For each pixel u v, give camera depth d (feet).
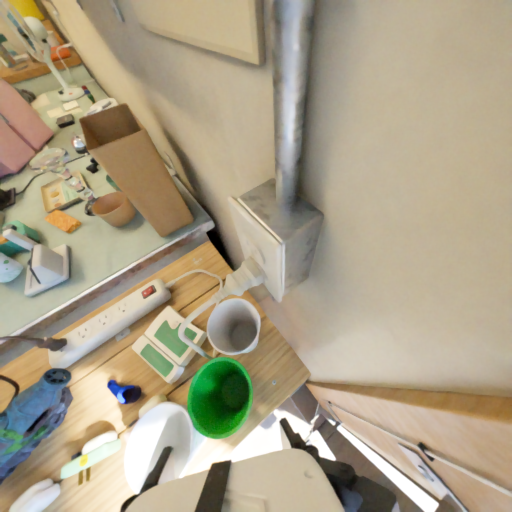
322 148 0.391
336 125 0.340
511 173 0.209
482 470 0.447
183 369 1.163
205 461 0.953
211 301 0.643
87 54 2.944
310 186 0.483
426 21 0.199
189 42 0.531
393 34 0.223
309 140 0.407
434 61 0.209
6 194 2.225
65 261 1.575
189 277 1.511
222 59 0.489
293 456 0.352
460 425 0.421
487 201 0.236
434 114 0.232
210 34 0.443
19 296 1.492
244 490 0.295
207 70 0.570
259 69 0.410
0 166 2.370
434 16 0.193
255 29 0.343
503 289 0.273
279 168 0.432
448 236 0.293
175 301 1.416
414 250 0.350
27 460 1.021
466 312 0.335
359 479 0.369
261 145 0.557
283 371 1.120
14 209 2.091
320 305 0.868
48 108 3.686
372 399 0.805
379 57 0.244
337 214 0.460
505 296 0.276
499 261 0.259
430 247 0.324
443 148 0.242
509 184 0.214
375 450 1.703
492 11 0.168
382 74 0.251
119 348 1.278
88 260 1.615
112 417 1.084
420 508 0.782
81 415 1.103
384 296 0.485
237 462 0.355
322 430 2.264
